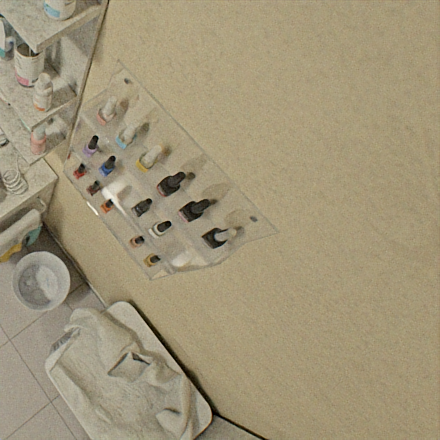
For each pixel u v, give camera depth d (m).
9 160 1.264
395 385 0.507
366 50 0.313
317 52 0.346
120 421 1.171
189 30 0.453
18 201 1.223
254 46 0.395
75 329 1.307
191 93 0.512
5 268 1.907
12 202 1.221
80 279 1.895
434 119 0.301
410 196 0.350
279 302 0.619
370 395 0.563
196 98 0.509
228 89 0.455
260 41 0.386
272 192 0.492
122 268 1.249
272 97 0.411
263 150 0.464
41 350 1.796
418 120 0.310
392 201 0.367
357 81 0.332
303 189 0.448
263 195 0.509
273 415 0.907
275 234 0.533
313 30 0.338
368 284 0.448
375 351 0.502
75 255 1.759
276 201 0.495
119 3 0.528
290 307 0.602
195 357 1.148
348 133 0.365
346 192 0.403
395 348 0.470
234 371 0.952
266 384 0.840
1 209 1.214
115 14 0.549
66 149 1.043
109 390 1.215
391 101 0.319
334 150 0.387
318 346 0.600
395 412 0.538
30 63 0.691
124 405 1.198
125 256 1.150
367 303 0.466
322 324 0.561
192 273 0.829
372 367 0.524
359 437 0.652
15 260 1.919
